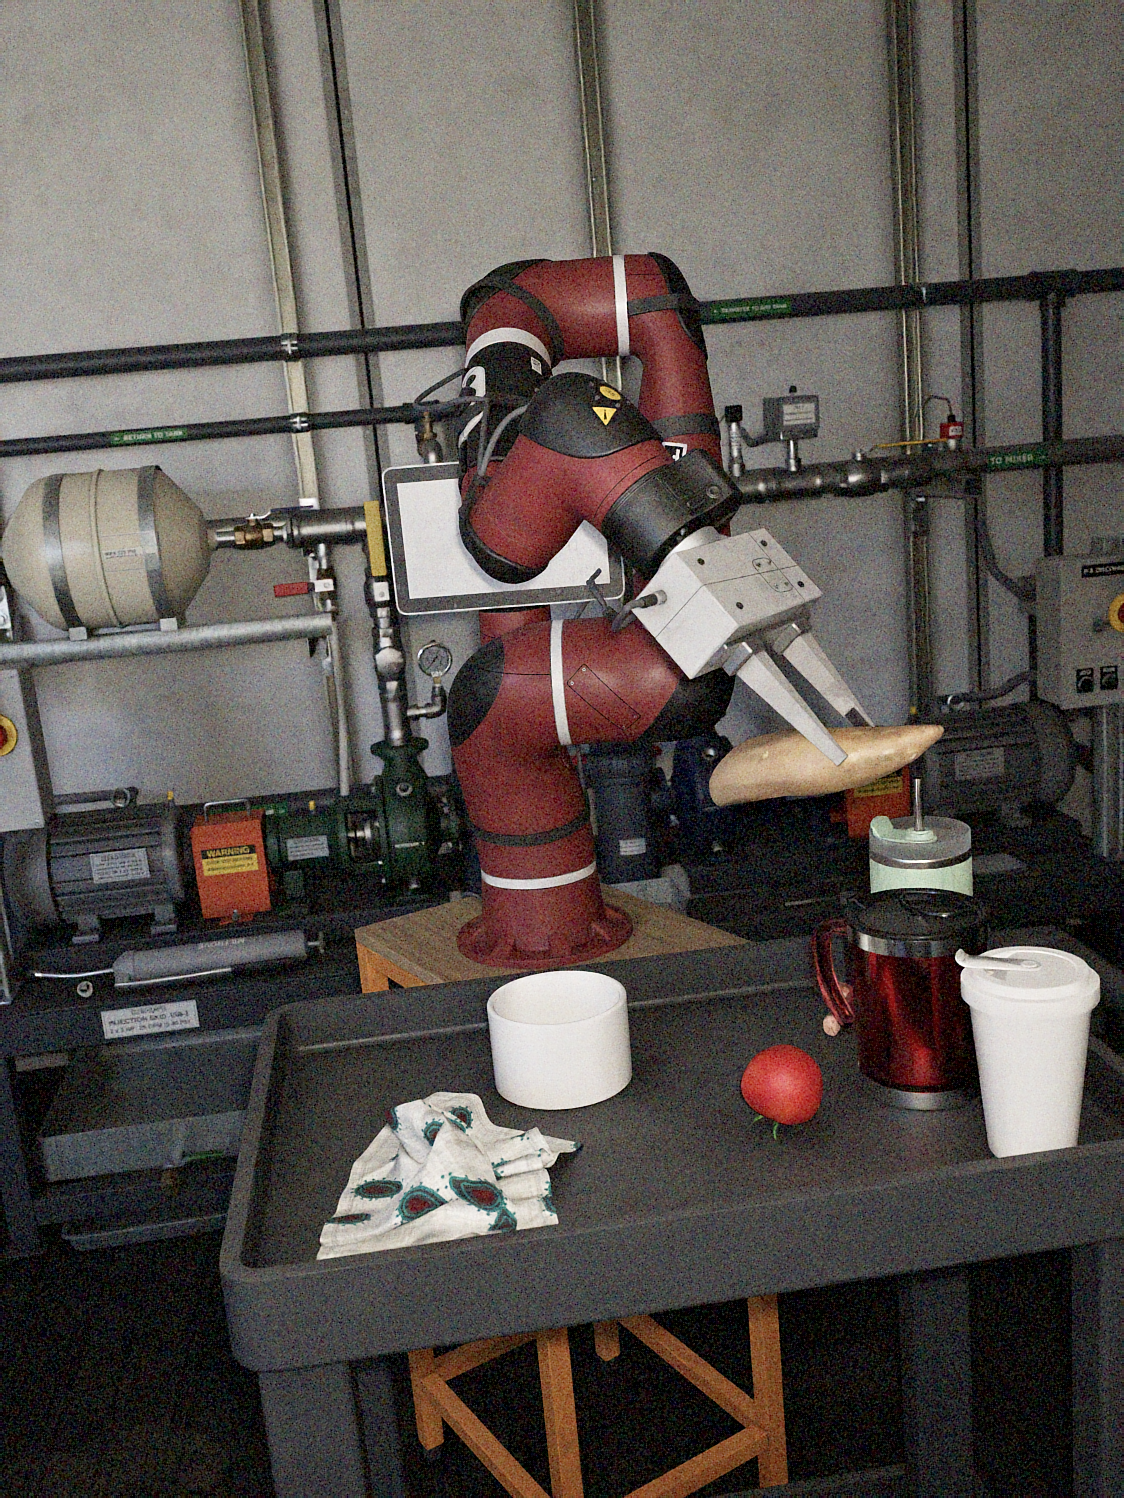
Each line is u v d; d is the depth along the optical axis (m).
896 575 3.213
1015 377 3.153
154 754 3.082
